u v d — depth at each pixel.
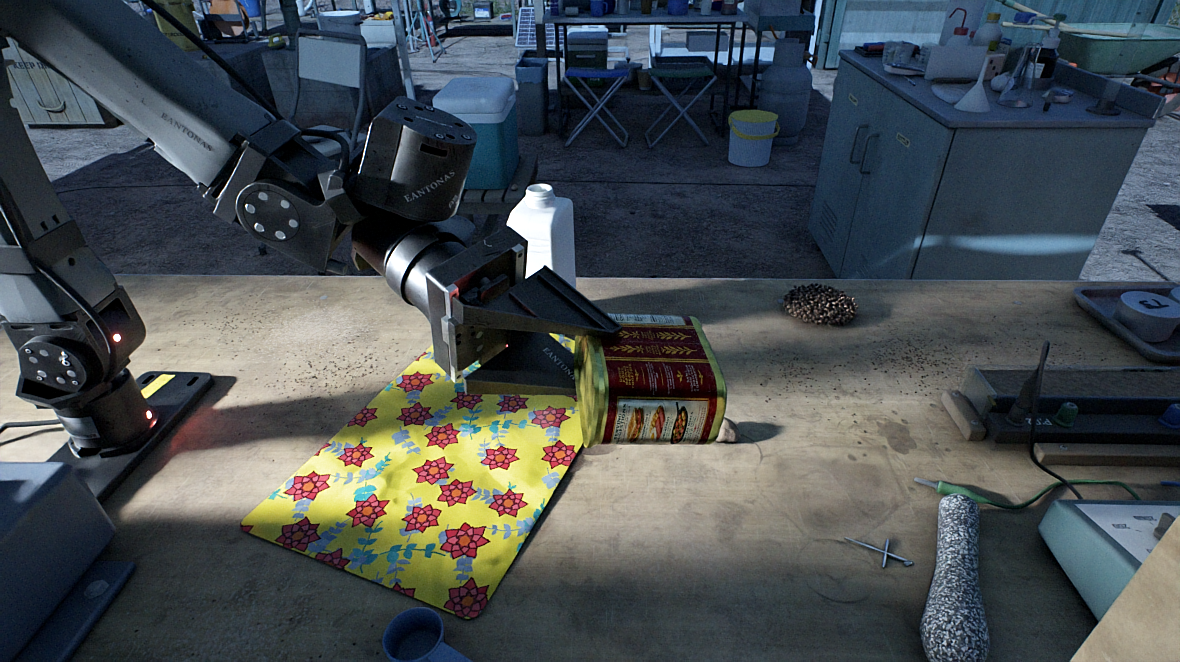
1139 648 0.231
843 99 2.284
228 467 0.559
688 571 0.466
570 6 3.936
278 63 3.989
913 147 1.734
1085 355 0.686
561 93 4.025
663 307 0.779
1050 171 1.599
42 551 0.421
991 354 0.690
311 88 4.067
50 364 0.494
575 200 3.188
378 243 0.450
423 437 0.586
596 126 4.297
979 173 1.607
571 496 0.528
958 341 0.711
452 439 0.583
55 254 0.470
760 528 0.498
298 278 0.851
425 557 0.476
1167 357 0.659
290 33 3.994
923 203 1.674
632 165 3.626
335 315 0.771
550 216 0.635
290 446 0.581
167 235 2.888
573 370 0.465
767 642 0.420
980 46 1.812
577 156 3.770
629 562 0.473
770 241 2.772
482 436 0.586
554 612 0.440
